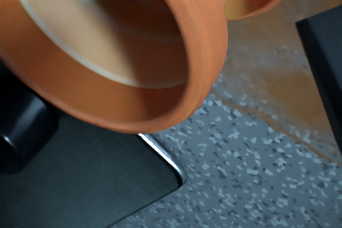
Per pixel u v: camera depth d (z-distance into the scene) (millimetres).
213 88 333
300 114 317
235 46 311
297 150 333
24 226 492
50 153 419
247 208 377
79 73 256
